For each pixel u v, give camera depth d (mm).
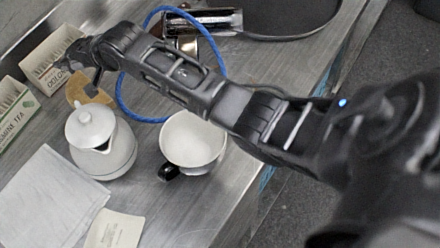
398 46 2048
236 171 722
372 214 172
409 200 165
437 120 180
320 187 1642
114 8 979
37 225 672
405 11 2196
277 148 392
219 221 672
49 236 660
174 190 707
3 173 736
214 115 525
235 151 744
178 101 573
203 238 657
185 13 813
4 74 800
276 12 934
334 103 334
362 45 1717
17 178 720
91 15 961
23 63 804
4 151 764
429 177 168
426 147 178
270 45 883
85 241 649
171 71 551
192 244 652
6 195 704
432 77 203
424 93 197
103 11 975
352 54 1690
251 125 486
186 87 537
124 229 650
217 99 535
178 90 542
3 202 697
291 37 876
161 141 683
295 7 941
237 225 913
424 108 190
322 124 332
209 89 535
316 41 885
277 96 490
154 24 938
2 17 764
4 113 726
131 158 693
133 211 687
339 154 260
